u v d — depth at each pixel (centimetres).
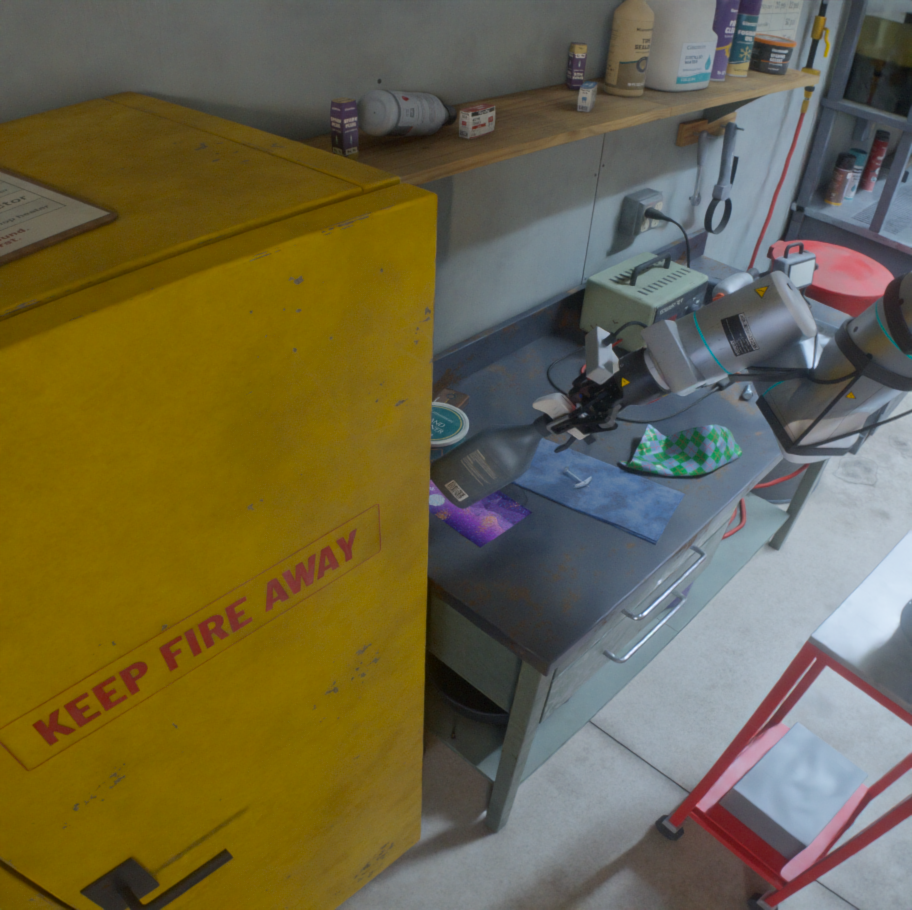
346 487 68.1
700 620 221.9
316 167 59.0
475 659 138.2
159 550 55.5
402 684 101.5
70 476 46.2
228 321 48.8
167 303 44.6
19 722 53.8
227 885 99.2
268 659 74.3
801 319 84.5
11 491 43.5
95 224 49.6
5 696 51.4
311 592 73.3
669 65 130.1
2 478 42.6
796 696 162.4
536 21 121.4
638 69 124.9
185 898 92.1
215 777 79.8
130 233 49.0
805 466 230.0
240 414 54.1
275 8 88.7
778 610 224.8
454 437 132.8
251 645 70.9
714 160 194.0
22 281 43.8
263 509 61.6
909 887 156.3
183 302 45.4
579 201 160.6
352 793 112.1
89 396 44.2
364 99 95.8
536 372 165.3
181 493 54.0
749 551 220.2
